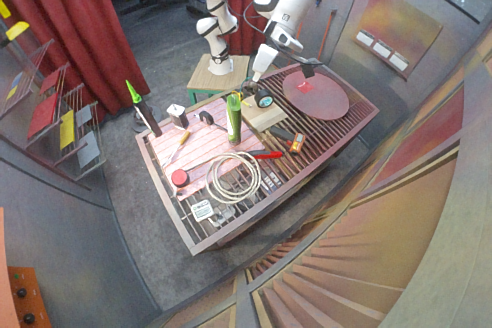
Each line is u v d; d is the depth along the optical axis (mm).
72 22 827
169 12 3644
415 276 115
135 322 719
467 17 480
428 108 754
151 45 2732
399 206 304
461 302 53
